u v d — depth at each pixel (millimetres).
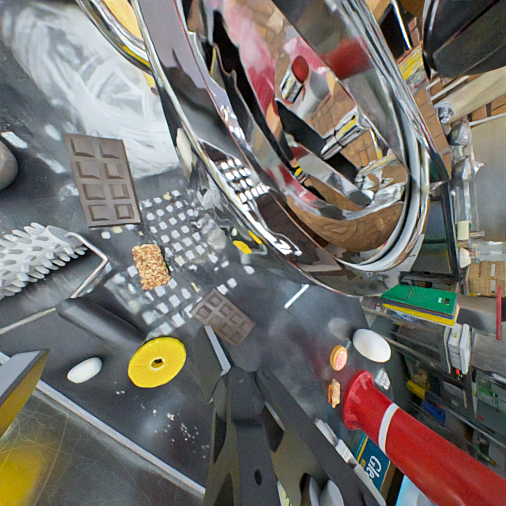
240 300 241
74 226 149
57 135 142
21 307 132
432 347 2011
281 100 57
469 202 1332
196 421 208
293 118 60
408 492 332
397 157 77
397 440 298
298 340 304
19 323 119
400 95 52
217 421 55
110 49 161
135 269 174
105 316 147
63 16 143
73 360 149
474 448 2229
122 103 167
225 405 56
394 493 363
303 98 63
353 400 378
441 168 78
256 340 256
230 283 233
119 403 167
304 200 58
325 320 347
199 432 210
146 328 180
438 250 1286
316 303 330
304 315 312
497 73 950
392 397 550
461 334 1051
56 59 141
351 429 390
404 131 64
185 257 201
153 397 183
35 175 136
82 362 147
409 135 65
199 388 210
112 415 163
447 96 1126
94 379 156
